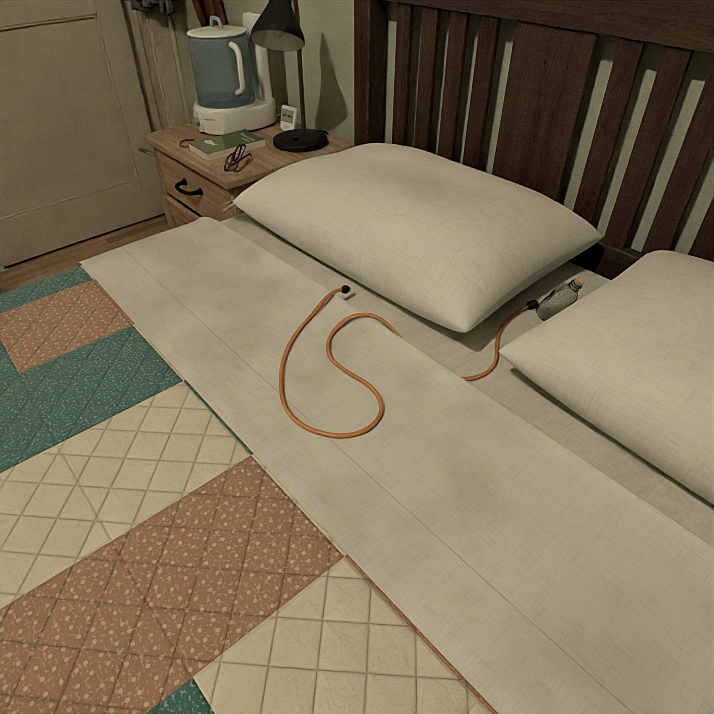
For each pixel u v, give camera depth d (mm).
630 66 878
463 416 727
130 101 2166
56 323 907
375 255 884
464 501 626
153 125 2319
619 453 700
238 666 496
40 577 560
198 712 465
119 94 2124
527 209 928
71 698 472
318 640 514
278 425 718
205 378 789
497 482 646
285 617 531
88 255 2248
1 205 2047
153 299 947
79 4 1875
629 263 1030
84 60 1988
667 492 652
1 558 576
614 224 1026
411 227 863
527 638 507
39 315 924
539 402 772
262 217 1074
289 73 1661
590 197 1039
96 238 2364
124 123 2200
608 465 685
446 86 1179
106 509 626
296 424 720
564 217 955
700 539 568
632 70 878
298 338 860
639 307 689
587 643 502
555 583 548
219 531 605
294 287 967
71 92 2014
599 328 683
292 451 684
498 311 944
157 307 928
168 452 693
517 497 629
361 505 623
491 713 465
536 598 537
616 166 1025
